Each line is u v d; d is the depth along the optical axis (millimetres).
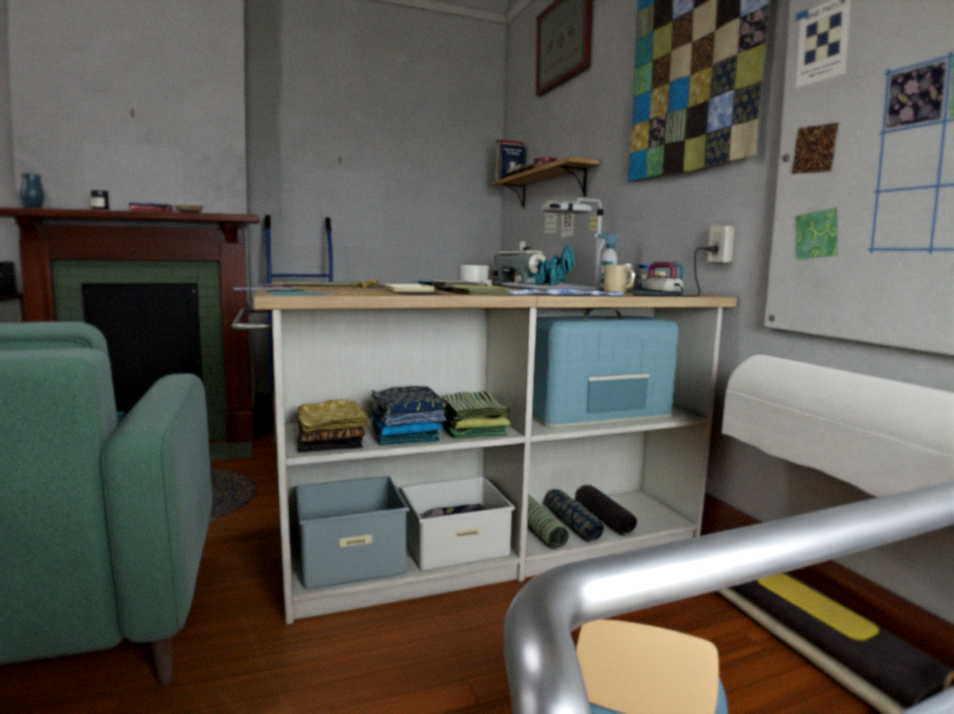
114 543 1070
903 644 1219
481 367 1853
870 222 1321
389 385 1753
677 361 1955
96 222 2517
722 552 216
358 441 1449
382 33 3124
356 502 1711
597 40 2461
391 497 1701
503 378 1725
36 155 2389
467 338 1820
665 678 788
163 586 1109
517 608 178
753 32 1620
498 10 3333
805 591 1430
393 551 1523
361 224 3255
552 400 1667
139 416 1189
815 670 1282
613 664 813
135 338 2656
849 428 1171
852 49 1335
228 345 2765
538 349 1722
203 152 2629
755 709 1166
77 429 1015
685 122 1916
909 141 1222
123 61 2450
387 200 3285
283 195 3080
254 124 2971
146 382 2709
